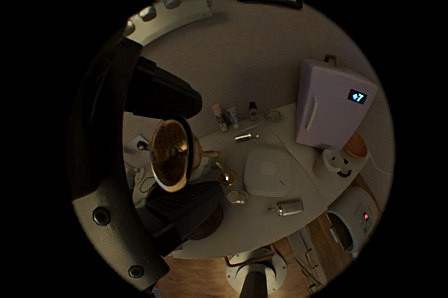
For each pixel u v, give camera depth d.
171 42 0.170
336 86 0.108
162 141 0.081
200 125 0.450
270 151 0.279
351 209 0.136
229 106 0.421
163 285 0.348
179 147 0.095
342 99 0.117
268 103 0.458
